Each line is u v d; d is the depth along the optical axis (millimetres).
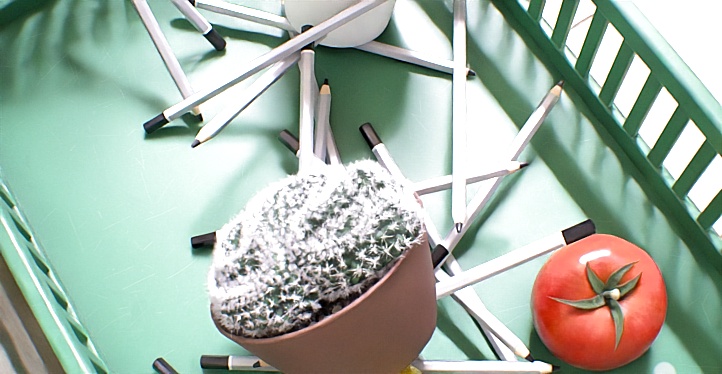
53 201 542
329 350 417
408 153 551
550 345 483
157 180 546
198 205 541
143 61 572
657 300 474
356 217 413
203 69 570
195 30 579
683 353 510
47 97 565
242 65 571
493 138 554
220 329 437
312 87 529
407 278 420
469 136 555
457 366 489
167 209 540
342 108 561
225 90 565
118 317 519
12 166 550
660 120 1276
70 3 587
